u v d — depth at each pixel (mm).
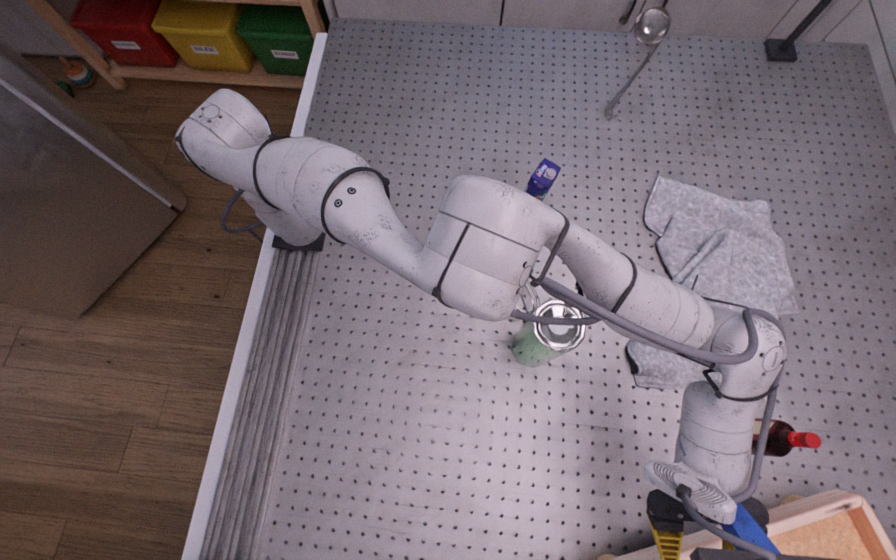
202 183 1835
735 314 431
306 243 807
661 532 511
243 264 1704
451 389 741
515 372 747
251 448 700
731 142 891
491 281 305
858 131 892
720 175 866
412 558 658
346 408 735
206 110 514
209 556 649
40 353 1607
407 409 743
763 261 764
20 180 1200
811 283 790
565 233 320
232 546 653
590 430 712
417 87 964
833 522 595
